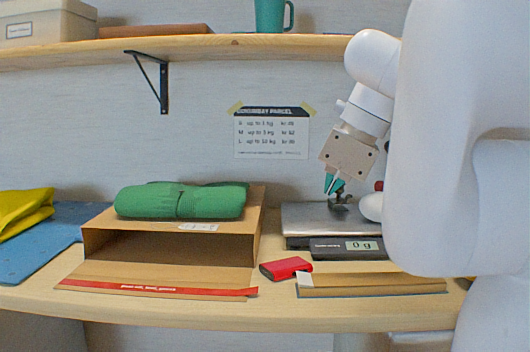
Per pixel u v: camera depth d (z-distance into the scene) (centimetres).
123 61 101.6
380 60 47.6
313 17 103.5
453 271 23.2
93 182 113.6
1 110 110.0
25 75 107.9
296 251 79.6
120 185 113.5
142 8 103.9
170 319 55.2
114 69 107.2
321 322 54.7
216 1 103.2
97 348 124.7
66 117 110.1
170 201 75.4
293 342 121.9
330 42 76.2
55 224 89.3
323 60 103.6
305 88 107.2
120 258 73.2
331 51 84.9
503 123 20.3
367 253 74.2
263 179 112.2
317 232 79.1
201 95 108.2
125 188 78.5
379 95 55.6
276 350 122.6
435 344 56.4
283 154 110.5
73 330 113.8
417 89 20.6
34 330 92.6
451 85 18.2
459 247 21.7
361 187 112.0
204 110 109.0
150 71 107.2
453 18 17.6
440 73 18.6
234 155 110.9
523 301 24.1
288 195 112.9
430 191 20.9
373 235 78.9
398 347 56.6
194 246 81.1
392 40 48.1
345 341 96.8
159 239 84.7
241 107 108.4
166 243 82.4
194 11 103.8
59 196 114.7
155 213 74.7
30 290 57.8
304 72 106.4
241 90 107.7
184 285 63.0
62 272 65.6
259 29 82.4
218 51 87.0
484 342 25.4
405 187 22.9
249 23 104.2
